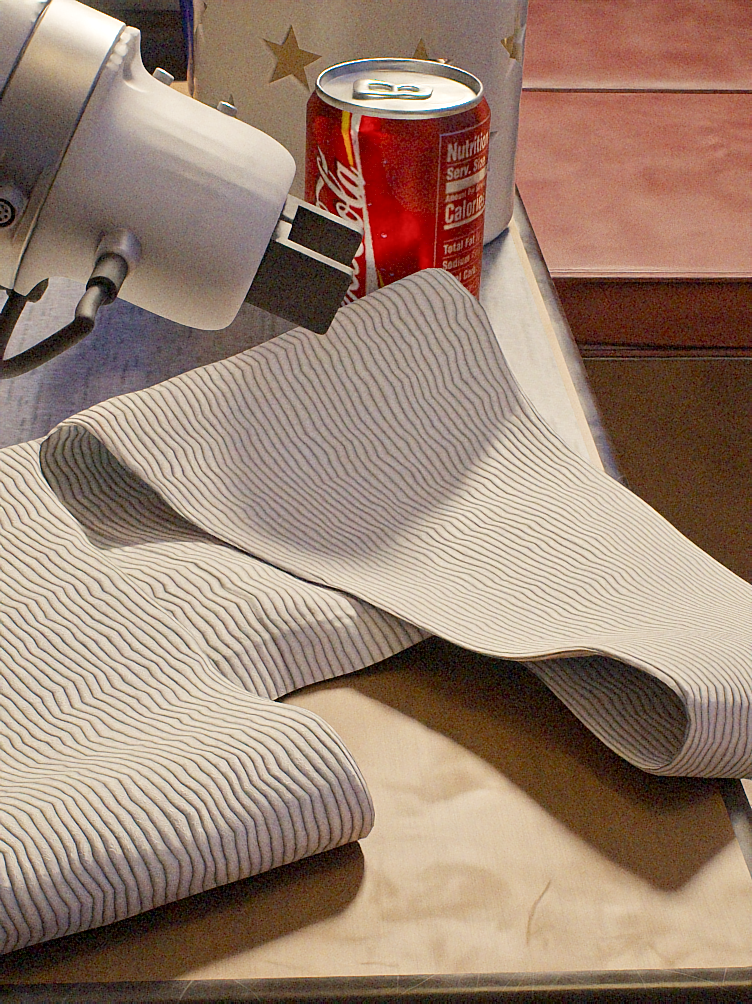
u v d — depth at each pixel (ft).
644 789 2.267
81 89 1.999
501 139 3.375
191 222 2.019
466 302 2.775
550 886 2.128
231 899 2.095
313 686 2.406
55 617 2.390
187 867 2.037
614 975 2.023
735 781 2.293
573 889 2.125
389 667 2.444
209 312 2.052
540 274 3.393
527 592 2.514
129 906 2.019
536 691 2.413
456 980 2.010
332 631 2.424
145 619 2.385
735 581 2.656
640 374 5.898
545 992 2.007
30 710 2.273
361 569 2.533
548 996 2.005
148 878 2.019
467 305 2.776
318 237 2.172
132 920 2.064
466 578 2.540
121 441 2.620
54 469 2.692
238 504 2.619
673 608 2.503
